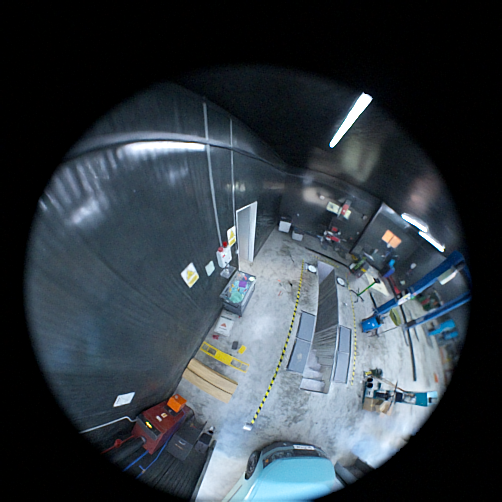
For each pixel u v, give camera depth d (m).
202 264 1.428
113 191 0.218
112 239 0.349
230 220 1.603
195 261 1.271
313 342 3.481
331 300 3.444
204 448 0.602
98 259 0.296
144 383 0.745
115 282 0.448
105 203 0.213
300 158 1.793
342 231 4.353
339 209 3.650
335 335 2.437
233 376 1.862
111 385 0.325
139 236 0.530
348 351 1.997
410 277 2.179
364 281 3.585
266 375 1.882
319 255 4.404
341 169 1.426
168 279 0.963
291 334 2.435
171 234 0.800
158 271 0.816
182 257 1.046
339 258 4.440
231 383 1.627
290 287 3.279
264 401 1.519
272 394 1.612
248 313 2.768
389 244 2.933
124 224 0.387
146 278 0.712
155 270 0.780
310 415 1.185
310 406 1.330
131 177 0.261
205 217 1.097
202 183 0.790
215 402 1.469
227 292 2.141
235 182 1.212
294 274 3.610
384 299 2.954
